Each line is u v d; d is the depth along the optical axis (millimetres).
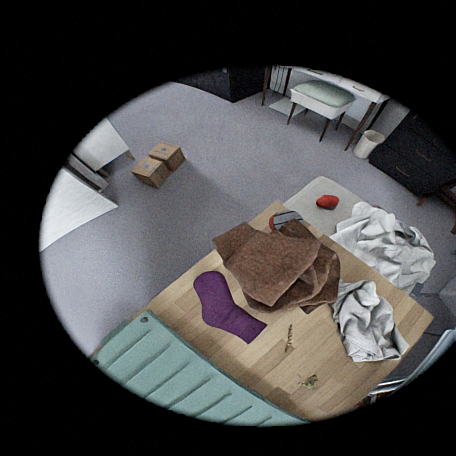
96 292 1220
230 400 361
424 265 670
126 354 374
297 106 1813
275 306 426
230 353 419
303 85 1294
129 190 1454
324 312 458
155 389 356
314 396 398
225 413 350
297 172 1585
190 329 429
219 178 1526
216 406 355
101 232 1344
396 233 739
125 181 1476
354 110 1610
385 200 1564
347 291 446
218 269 472
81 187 1038
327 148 1687
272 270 434
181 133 1650
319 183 798
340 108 1306
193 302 447
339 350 433
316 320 451
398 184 1625
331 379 412
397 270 609
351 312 419
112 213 1391
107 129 1106
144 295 1240
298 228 490
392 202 1563
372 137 1540
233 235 492
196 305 445
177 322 431
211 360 412
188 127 1676
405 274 643
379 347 394
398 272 608
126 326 393
